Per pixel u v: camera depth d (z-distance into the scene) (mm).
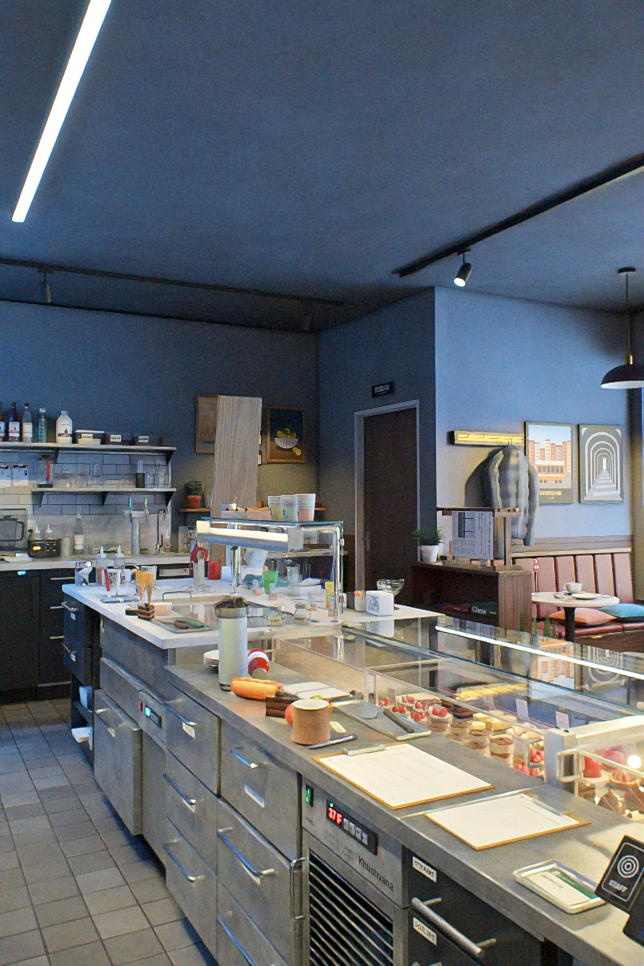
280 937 1731
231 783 2030
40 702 5236
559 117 3038
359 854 1468
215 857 2101
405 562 5822
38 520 5827
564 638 5196
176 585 4168
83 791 3623
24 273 5080
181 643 2574
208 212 4021
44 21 2416
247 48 2565
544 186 3707
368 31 2475
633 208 3992
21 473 5793
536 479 5586
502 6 2353
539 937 1017
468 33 2488
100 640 3497
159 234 4349
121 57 2614
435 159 3408
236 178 3599
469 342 5542
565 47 2568
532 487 5558
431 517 5425
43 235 4357
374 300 5806
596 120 3063
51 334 5920
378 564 6158
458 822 1287
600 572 5954
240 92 2841
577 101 2917
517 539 5693
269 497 3148
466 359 5525
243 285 5386
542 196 3829
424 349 5519
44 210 3983
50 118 2917
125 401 6163
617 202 3911
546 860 1158
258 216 4081
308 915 1654
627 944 939
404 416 5852
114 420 6119
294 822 1697
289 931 1691
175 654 2569
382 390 5964
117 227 4235
